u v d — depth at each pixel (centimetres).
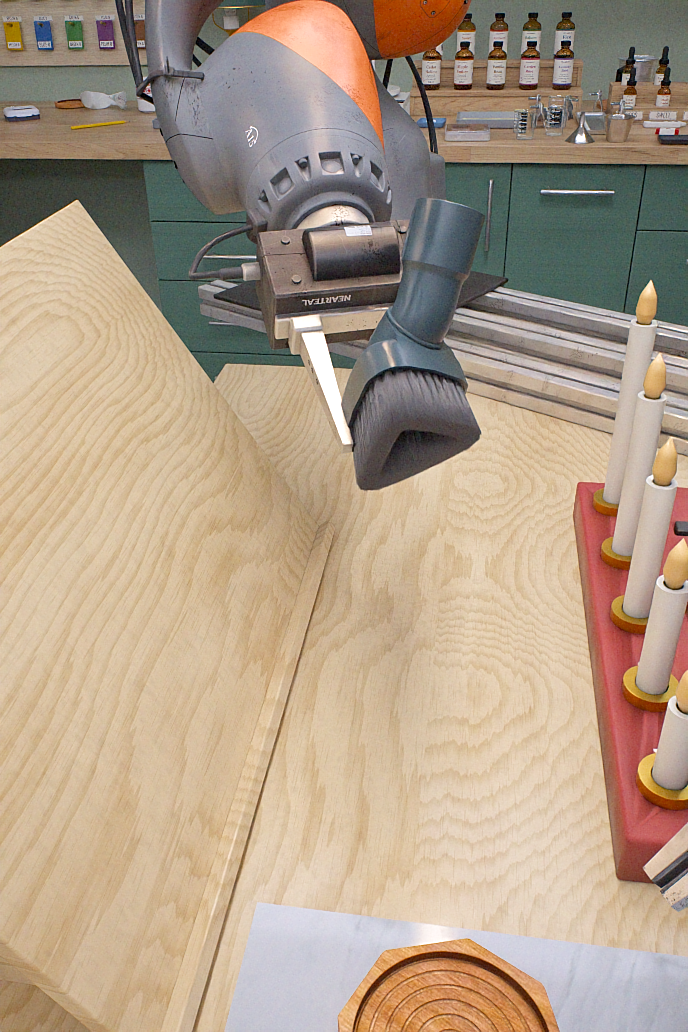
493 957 44.6
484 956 44.6
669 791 49.3
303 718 60.7
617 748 53.1
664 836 47.8
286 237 57.8
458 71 237.9
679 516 74.1
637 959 45.8
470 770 56.6
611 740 54.0
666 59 227.8
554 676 63.6
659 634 53.4
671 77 254.3
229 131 63.0
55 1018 44.0
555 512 81.7
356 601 71.3
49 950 38.8
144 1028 41.4
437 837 52.4
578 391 94.4
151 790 48.0
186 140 63.6
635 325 66.6
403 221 59.9
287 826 53.3
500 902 48.8
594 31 251.2
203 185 65.4
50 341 56.3
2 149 224.1
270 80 61.4
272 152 60.2
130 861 44.7
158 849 46.7
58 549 49.4
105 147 219.9
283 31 62.9
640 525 58.8
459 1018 42.6
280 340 58.9
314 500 84.4
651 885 49.4
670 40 249.6
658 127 220.6
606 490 74.5
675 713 47.1
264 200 61.0
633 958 45.9
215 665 57.3
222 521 65.0
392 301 58.1
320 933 47.4
